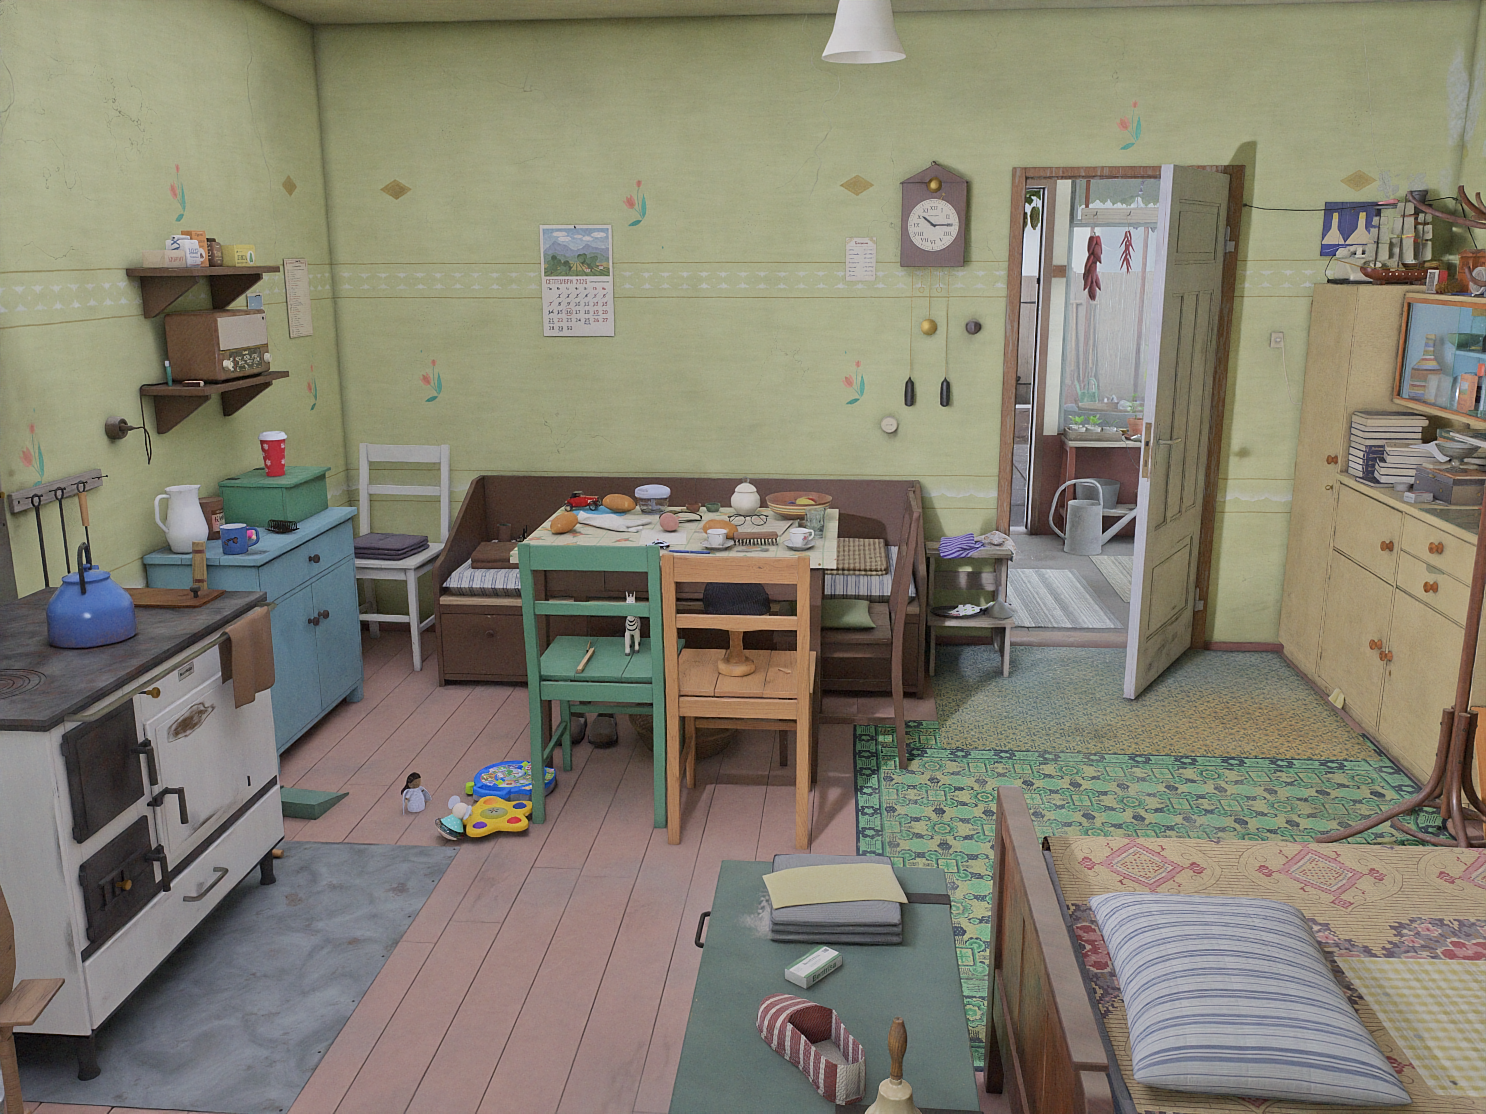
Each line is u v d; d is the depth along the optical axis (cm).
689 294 518.0
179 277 384.9
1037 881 199.9
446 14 485.8
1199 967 171.3
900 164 498.7
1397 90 476.4
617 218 513.4
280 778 405.8
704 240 512.4
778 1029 184.7
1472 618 329.3
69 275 351.4
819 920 214.1
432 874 342.2
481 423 538.7
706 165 505.4
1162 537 472.9
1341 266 477.4
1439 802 355.5
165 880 269.4
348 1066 261.9
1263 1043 159.7
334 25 505.6
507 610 481.2
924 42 487.3
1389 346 450.8
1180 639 516.2
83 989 250.2
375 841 362.2
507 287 524.1
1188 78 481.9
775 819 375.0
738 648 366.4
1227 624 530.2
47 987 169.5
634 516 439.3
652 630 355.5
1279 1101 161.0
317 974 294.9
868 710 463.8
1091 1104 151.0
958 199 489.2
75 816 245.4
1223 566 524.6
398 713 462.9
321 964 299.1
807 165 501.9
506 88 505.3
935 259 495.4
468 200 517.1
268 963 299.6
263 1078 257.8
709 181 506.8
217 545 403.3
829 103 495.7
